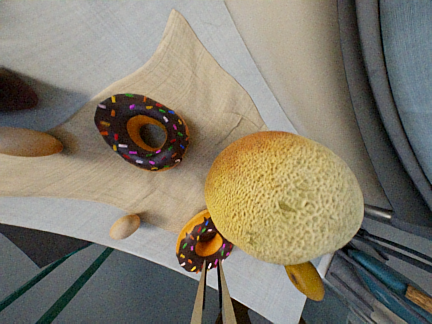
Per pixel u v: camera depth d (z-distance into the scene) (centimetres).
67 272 82.5
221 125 18.6
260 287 24.3
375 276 31.6
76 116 12.7
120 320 95.4
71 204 13.2
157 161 12.2
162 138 15.5
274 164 6.6
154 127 15.1
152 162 12.0
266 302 25.1
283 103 26.5
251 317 135.7
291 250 6.6
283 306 26.9
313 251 6.6
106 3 13.3
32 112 12.0
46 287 80.6
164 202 16.2
